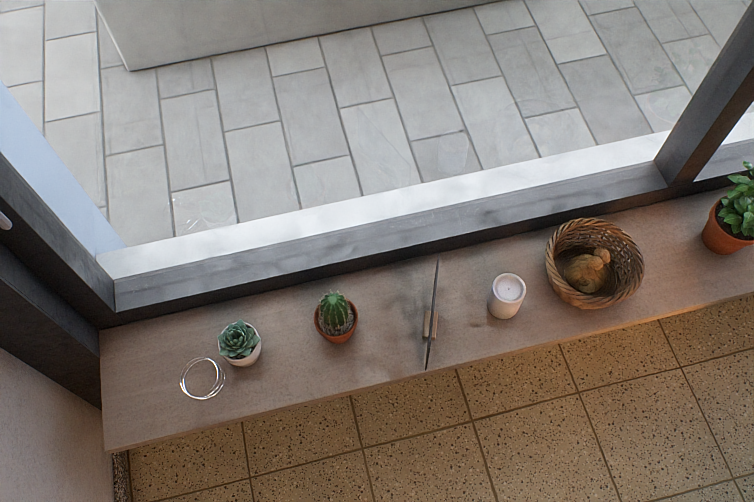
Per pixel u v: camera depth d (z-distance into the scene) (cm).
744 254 142.2
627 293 129.8
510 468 164.9
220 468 166.3
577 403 172.3
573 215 144.3
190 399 129.4
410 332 135.2
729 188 150.4
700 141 129.0
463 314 136.9
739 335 180.4
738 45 112.6
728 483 162.0
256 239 147.1
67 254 113.4
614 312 136.4
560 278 131.6
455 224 140.4
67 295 121.5
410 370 131.4
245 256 137.7
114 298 133.8
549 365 177.4
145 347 134.8
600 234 139.7
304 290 140.3
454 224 140.4
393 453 167.2
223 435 170.2
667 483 162.4
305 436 169.7
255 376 131.4
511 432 169.1
